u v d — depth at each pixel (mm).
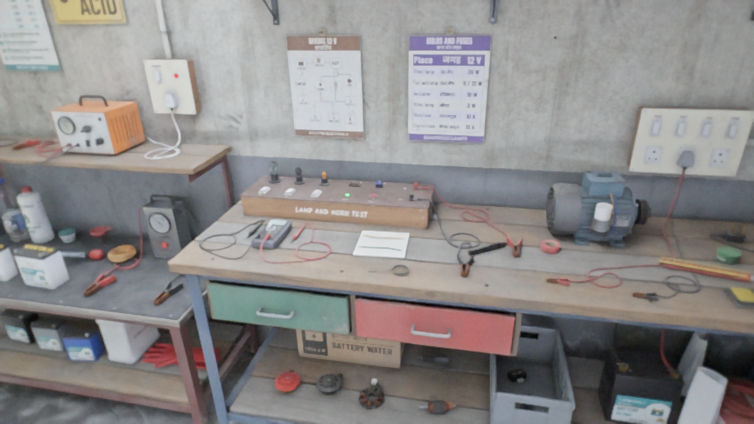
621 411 1537
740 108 1426
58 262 1737
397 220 1543
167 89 1740
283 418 1615
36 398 1998
